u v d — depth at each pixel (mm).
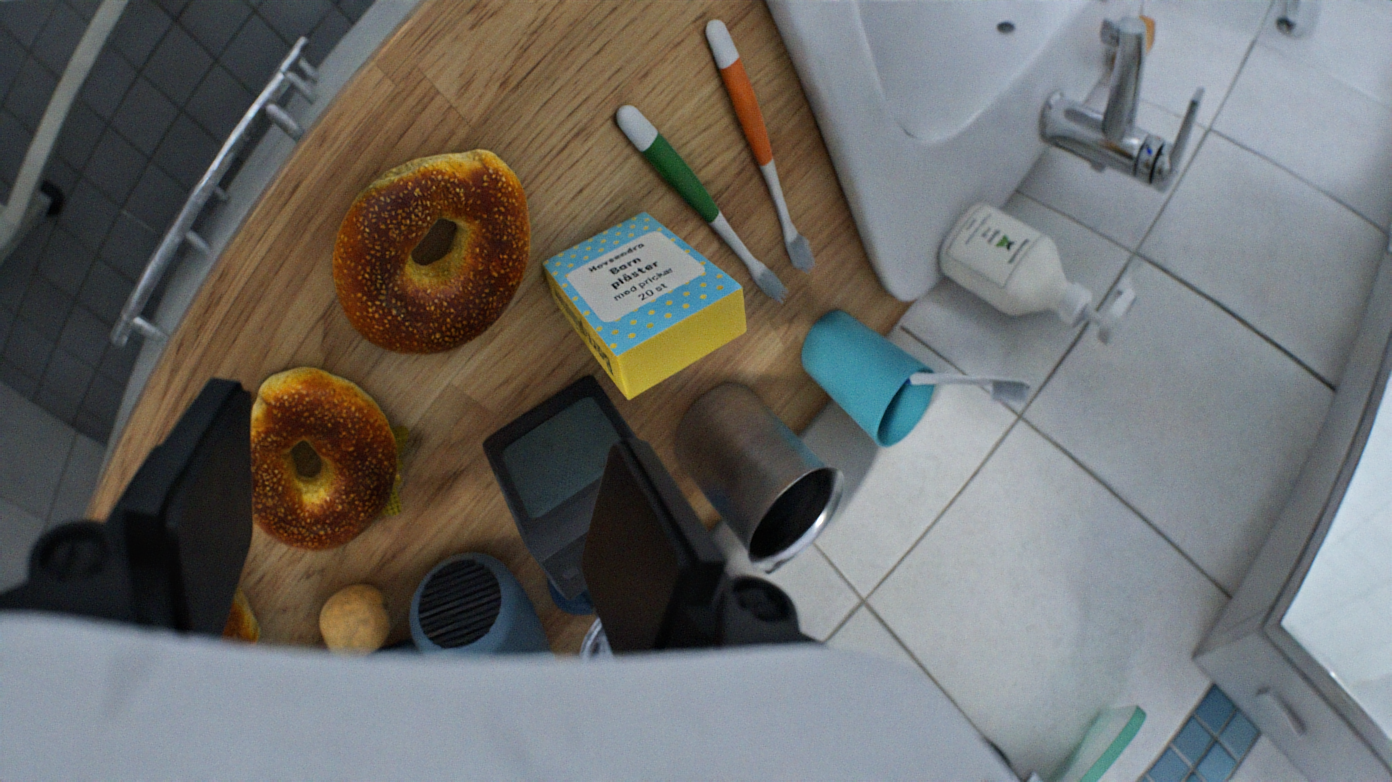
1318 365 317
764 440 410
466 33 235
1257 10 451
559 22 255
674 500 98
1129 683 327
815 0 297
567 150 294
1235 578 309
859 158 381
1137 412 402
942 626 420
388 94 231
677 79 305
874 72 349
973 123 432
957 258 475
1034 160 513
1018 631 388
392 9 424
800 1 292
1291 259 358
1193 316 400
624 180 322
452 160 252
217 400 74
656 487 100
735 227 384
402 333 265
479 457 367
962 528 445
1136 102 384
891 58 494
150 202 742
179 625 57
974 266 462
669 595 87
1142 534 364
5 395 658
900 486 489
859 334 454
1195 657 300
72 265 689
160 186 742
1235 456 341
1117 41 354
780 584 506
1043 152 516
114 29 475
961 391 496
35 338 685
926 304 551
